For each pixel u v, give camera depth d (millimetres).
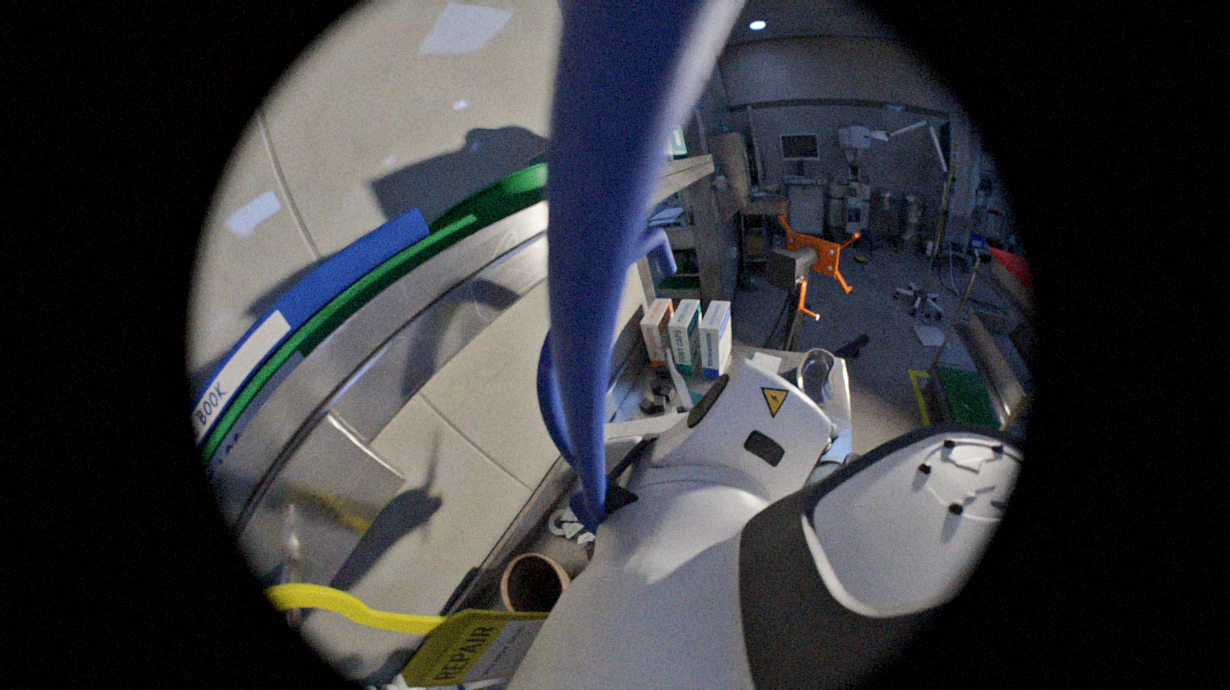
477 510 319
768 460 93
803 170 2347
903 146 1335
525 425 397
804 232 2630
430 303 67
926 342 1041
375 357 54
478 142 254
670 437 120
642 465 117
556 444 78
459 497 294
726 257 1781
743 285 2318
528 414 401
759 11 904
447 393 282
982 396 464
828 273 933
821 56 1233
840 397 419
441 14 121
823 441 91
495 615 55
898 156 1468
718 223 1484
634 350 658
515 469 383
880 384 1075
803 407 95
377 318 53
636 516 82
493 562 321
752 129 1935
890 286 1623
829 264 906
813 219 2453
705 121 1209
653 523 74
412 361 63
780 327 1781
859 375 1194
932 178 1273
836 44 994
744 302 2176
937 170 1154
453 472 289
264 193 71
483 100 236
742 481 90
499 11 178
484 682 127
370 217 175
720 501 77
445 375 279
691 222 1572
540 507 415
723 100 1957
